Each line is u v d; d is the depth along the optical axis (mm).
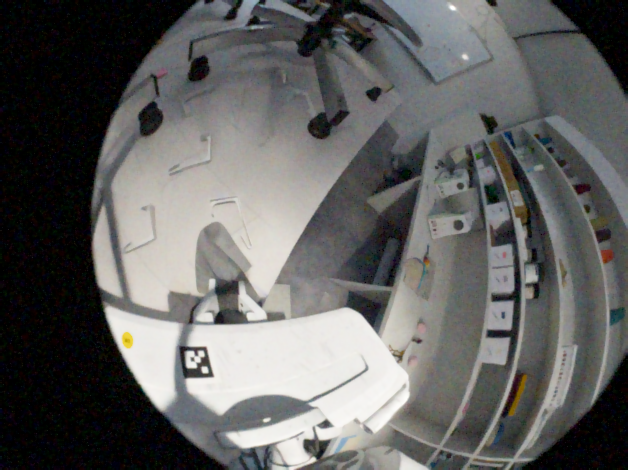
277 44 212
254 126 198
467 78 1330
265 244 200
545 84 612
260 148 207
